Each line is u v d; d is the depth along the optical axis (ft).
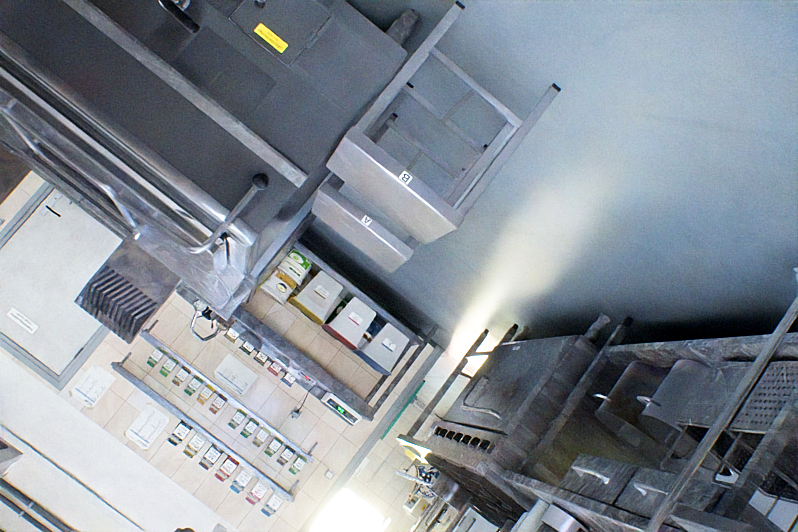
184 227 8.423
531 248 12.913
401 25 9.012
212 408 23.034
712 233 9.005
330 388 21.521
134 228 10.276
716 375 9.628
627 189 9.397
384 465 39.024
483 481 12.655
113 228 11.643
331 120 8.649
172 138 8.355
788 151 7.057
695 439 9.720
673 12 6.544
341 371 24.004
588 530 10.527
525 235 12.614
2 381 22.449
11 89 8.262
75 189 10.254
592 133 8.865
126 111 8.303
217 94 8.473
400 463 39.159
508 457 12.668
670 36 6.800
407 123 11.907
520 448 12.713
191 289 11.746
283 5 8.666
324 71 8.684
